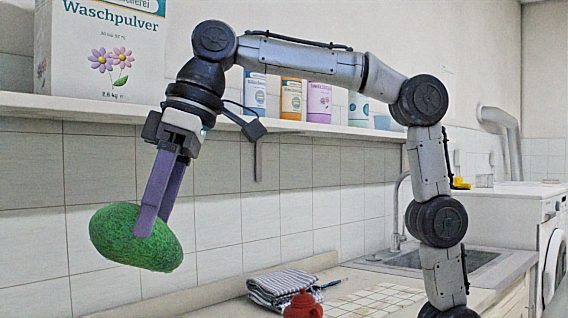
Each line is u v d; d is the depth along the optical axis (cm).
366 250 177.8
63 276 80.6
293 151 139.4
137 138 93.8
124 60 76.0
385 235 190.2
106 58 73.2
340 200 161.9
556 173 362.1
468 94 269.5
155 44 81.0
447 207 64.1
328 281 137.7
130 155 92.5
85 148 83.9
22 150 73.8
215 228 113.8
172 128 45.7
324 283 135.3
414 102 61.2
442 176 65.5
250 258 124.8
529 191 211.8
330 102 132.5
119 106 71.0
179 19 102.0
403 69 199.8
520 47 368.7
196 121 46.9
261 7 125.0
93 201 85.7
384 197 188.6
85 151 83.9
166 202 50.9
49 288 78.3
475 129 281.6
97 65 72.0
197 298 106.7
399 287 131.8
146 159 96.0
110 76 74.1
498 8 315.5
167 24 99.2
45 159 77.3
